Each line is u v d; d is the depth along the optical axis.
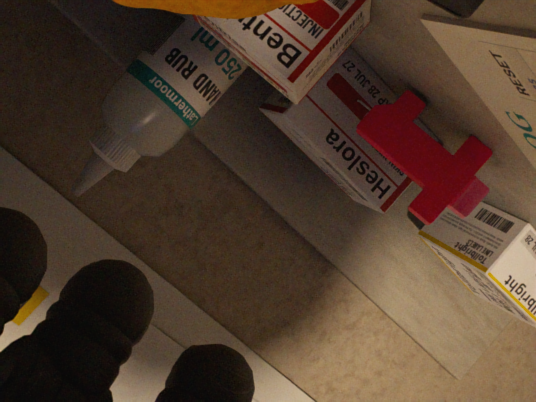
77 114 0.556
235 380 0.105
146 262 0.596
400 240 0.645
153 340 0.606
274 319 0.643
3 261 0.089
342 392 0.681
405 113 0.478
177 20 0.487
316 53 0.407
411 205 0.471
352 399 0.686
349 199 0.621
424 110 0.505
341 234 0.626
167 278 0.605
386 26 0.431
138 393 0.612
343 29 0.409
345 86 0.509
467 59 0.379
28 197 0.553
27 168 0.549
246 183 0.592
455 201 0.471
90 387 0.099
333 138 0.513
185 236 0.602
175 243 0.601
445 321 0.678
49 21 0.536
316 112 0.507
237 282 0.625
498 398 0.740
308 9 0.411
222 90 0.497
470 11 0.274
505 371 0.735
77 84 0.551
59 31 0.539
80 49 0.547
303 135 0.508
